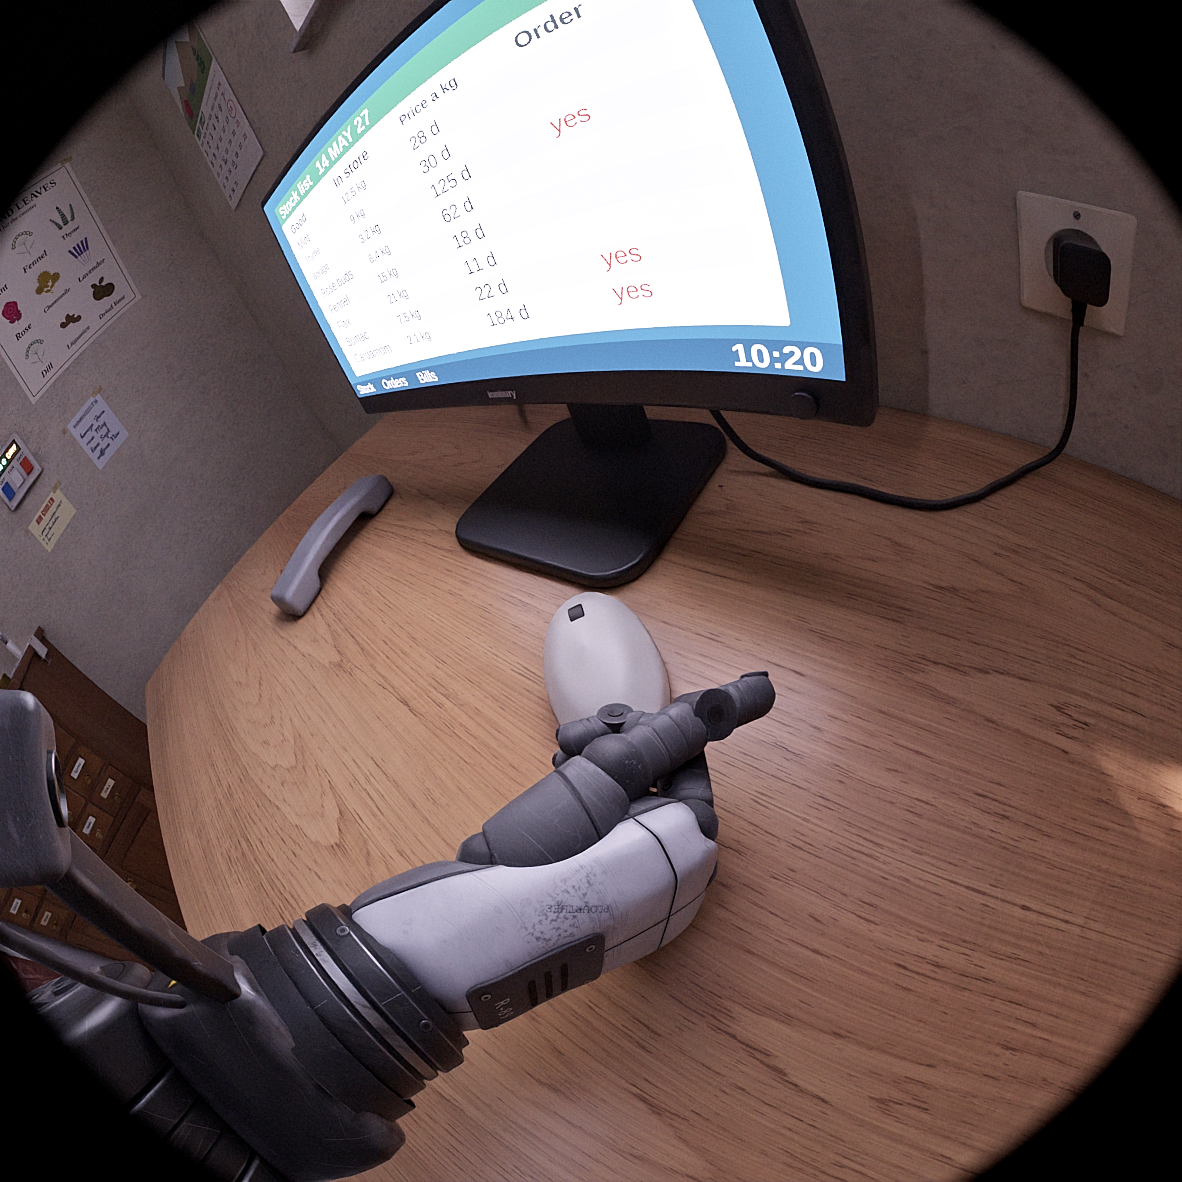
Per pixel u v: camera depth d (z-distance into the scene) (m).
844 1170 0.066
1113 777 0.118
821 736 0.205
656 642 0.272
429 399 0.351
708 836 0.129
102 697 0.871
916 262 0.228
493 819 0.123
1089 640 0.162
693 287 0.175
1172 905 0.064
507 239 0.202
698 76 0.097
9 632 0.611
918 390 0.306
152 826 0.832
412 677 0.321
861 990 0.124
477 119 0.147
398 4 0.181
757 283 0.158
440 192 0.193
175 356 0.873
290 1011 0.060
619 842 0.118
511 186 0.175
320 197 0.230
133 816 0.779
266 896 0.235
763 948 0.153
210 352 0.954
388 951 0.087
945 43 0.086
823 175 0.109
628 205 0.159
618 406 0.356
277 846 0.261
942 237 0.200
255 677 0.397
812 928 0.151
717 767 0.214
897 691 0.202
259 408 1.135
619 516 0.333
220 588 0.582
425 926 0.092
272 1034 0.052
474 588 0.357
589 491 0.363
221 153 0.455
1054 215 0.124
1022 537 0.217
